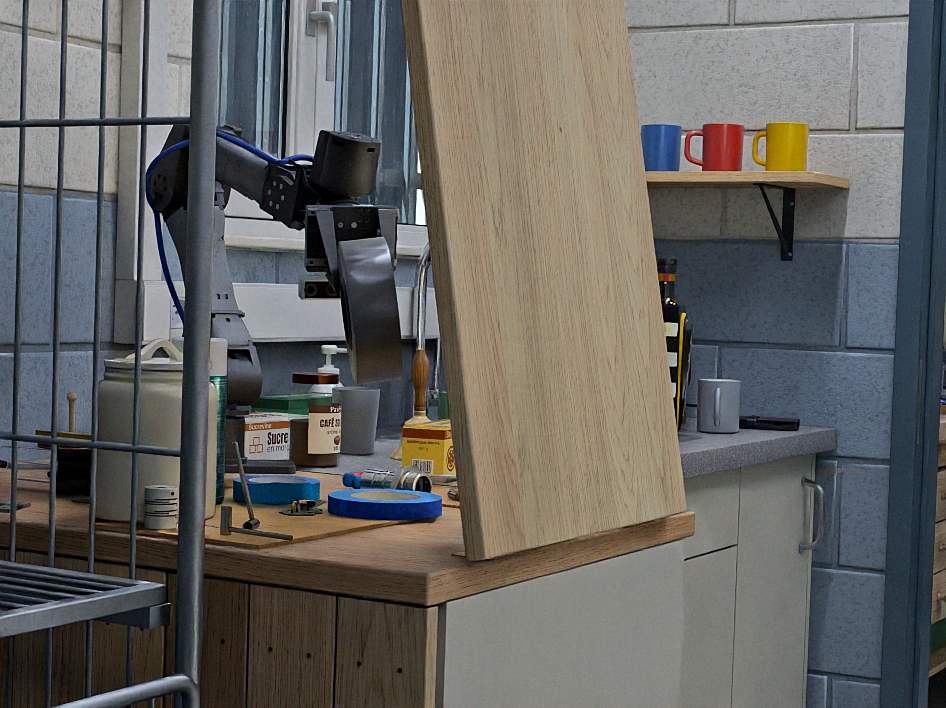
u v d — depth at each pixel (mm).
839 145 3476
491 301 1712
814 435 3368
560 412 1804
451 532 1870
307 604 1671
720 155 3444
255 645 1702
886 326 3434
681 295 3644
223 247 2297
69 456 2075
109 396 1834
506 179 1769
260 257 2858
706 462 2924
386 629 1627
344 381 3077
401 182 3639
